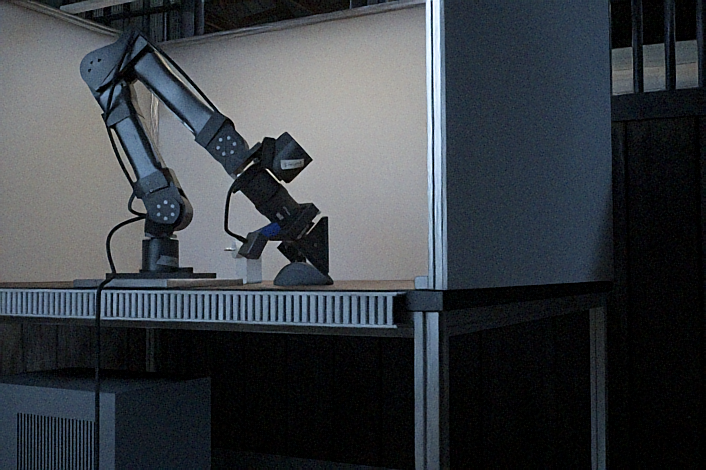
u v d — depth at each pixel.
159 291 1.210
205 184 2.596
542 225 1.434
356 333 1.101
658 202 2.205
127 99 1.383
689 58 6.637
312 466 2.238
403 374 2.566
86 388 1.661
